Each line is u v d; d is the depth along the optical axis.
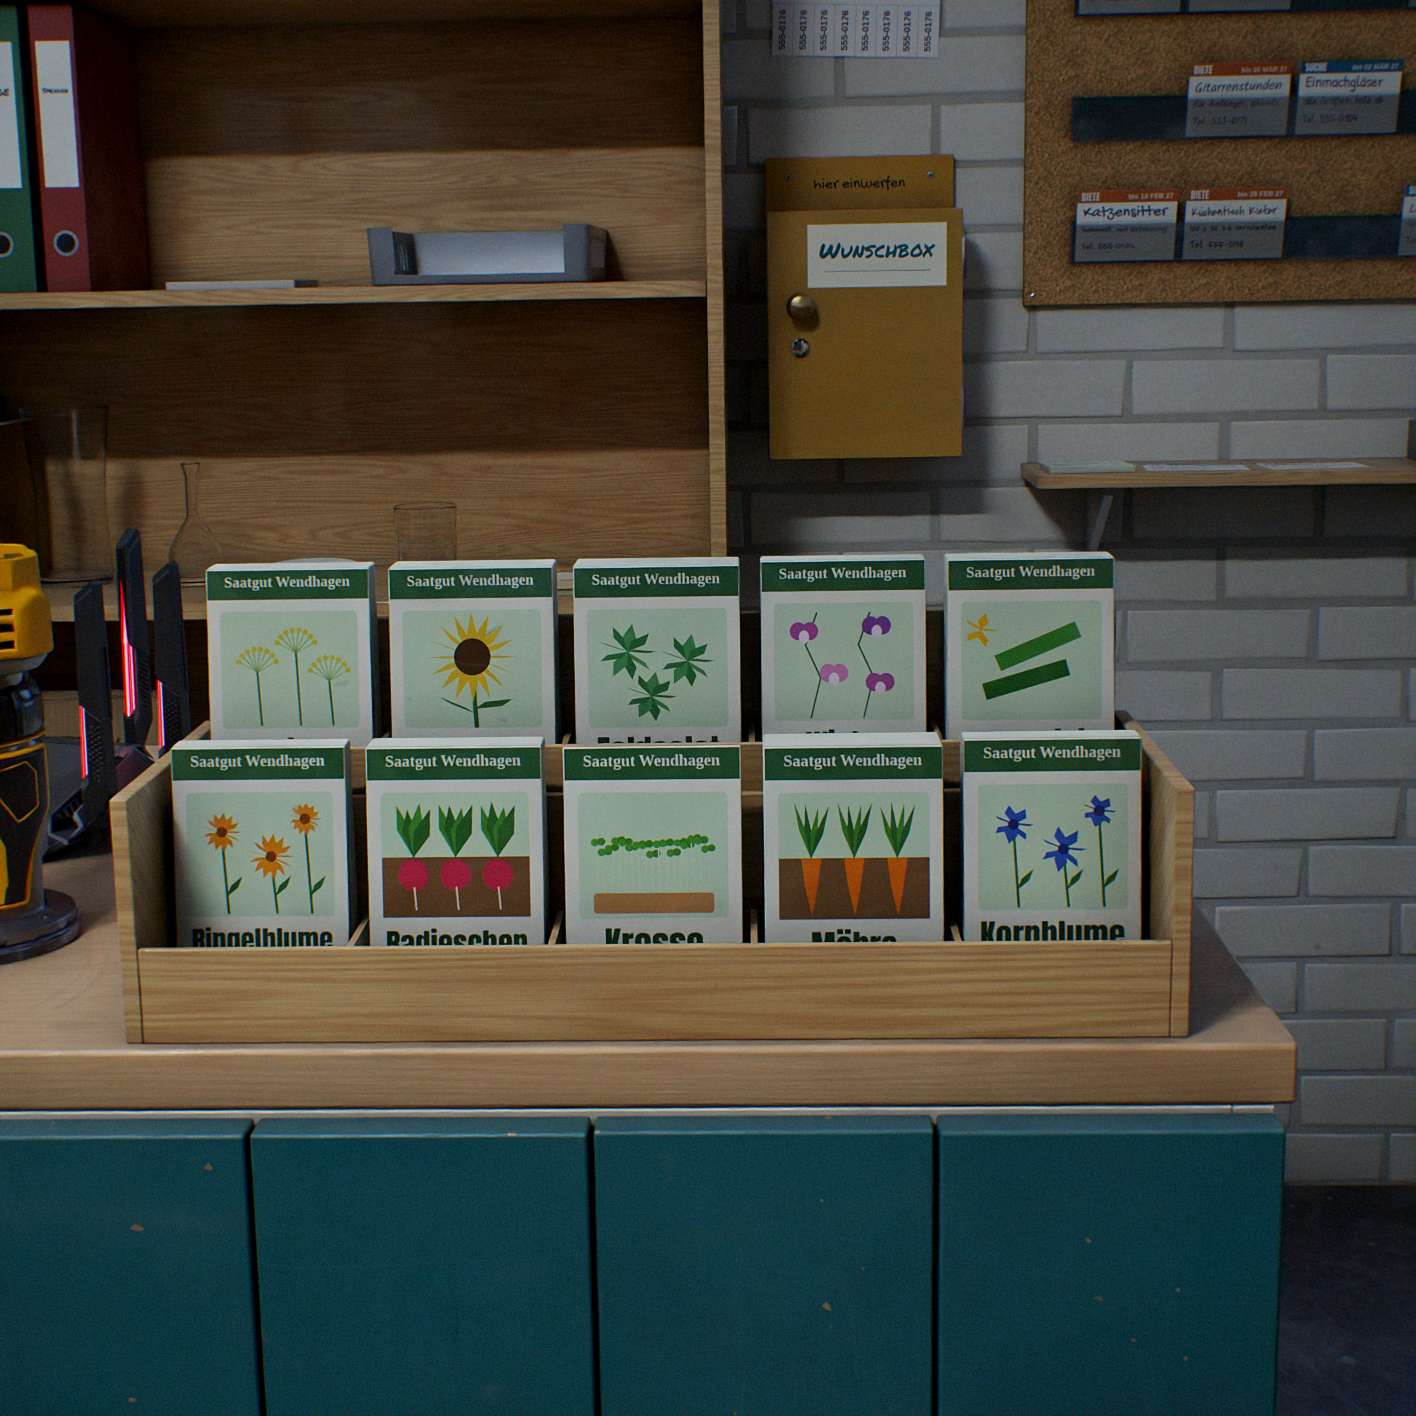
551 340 2.758
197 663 2.852
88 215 2.457
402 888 0.969
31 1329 0.936
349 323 2.762
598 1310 0.929
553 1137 0.911
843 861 0.953
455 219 2.733
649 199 2.720
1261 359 2.759
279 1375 0.936
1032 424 2.783
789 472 2.803
